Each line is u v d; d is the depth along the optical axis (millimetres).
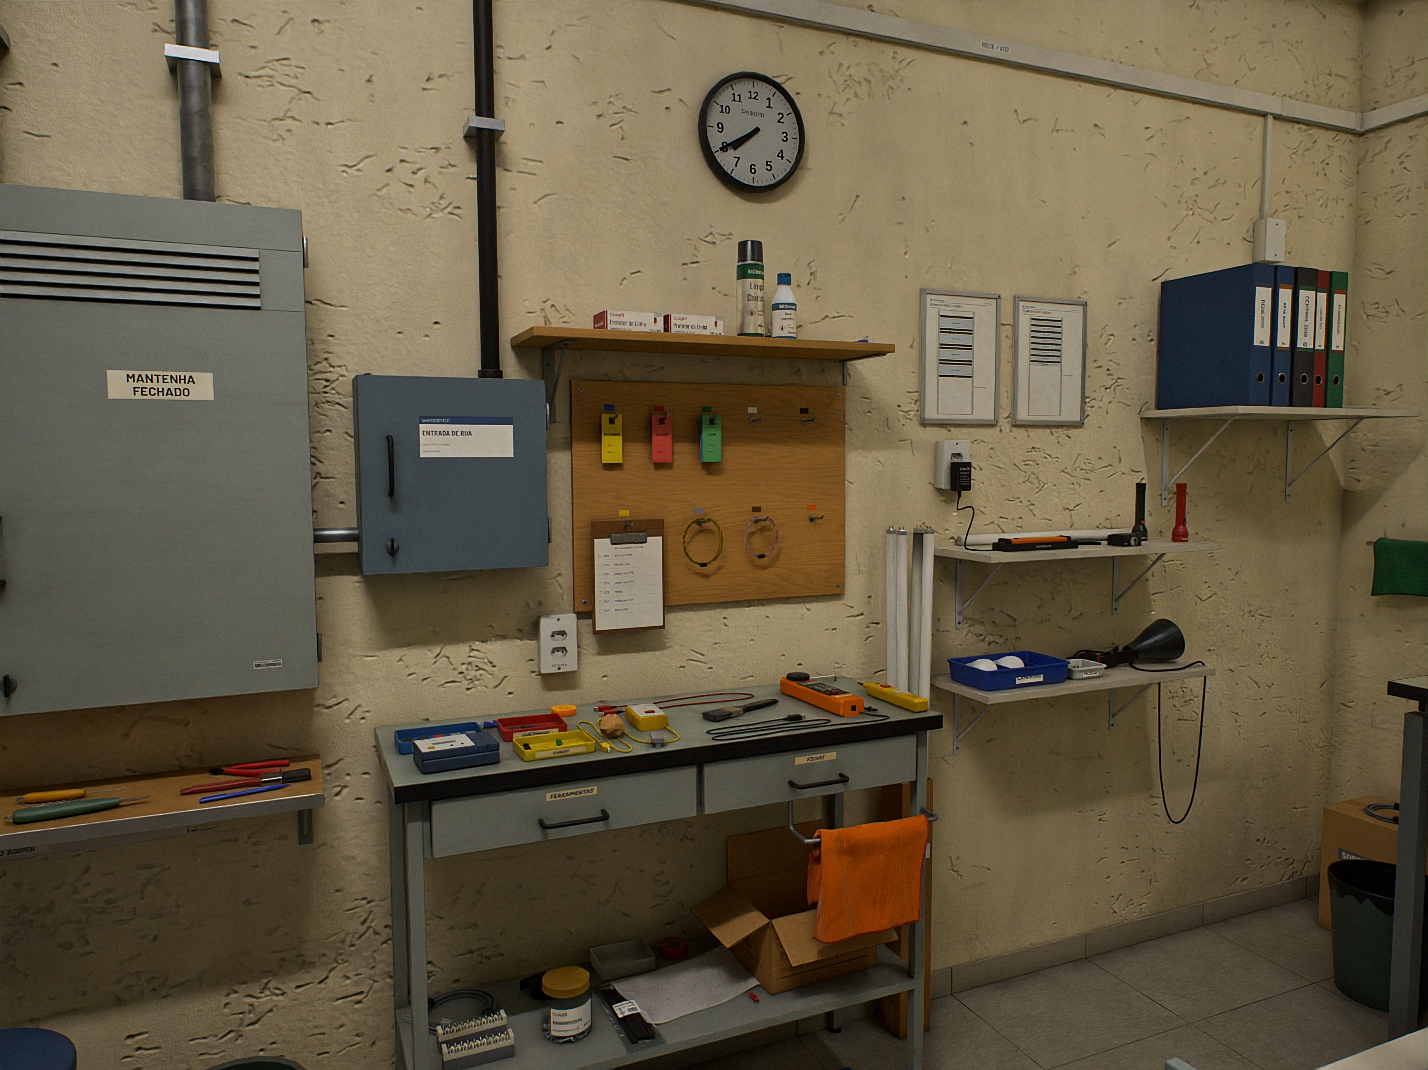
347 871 1905
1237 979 2585
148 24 1677
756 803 1830
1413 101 2763
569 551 2039
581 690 2071
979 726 2504
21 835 1478
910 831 1911
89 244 1528
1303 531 2947
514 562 1868
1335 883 2499
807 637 2283
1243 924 2888
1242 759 2909
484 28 1833
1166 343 2622
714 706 2050
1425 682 2154
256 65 1746
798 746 1850
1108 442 2612
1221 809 2888
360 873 1915
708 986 2000
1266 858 2983
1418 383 2796
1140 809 2755
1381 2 2852
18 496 1519
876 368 2307
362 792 1906
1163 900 2817
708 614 2177
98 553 1567
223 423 1626
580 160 1991
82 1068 1746
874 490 2328
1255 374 2403
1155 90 2571
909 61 2285
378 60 1826
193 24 1644
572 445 2010
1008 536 2464
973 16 2347
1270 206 2795
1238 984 2561
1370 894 2413
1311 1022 2388
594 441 2028
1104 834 2706
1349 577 2998
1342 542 3014
